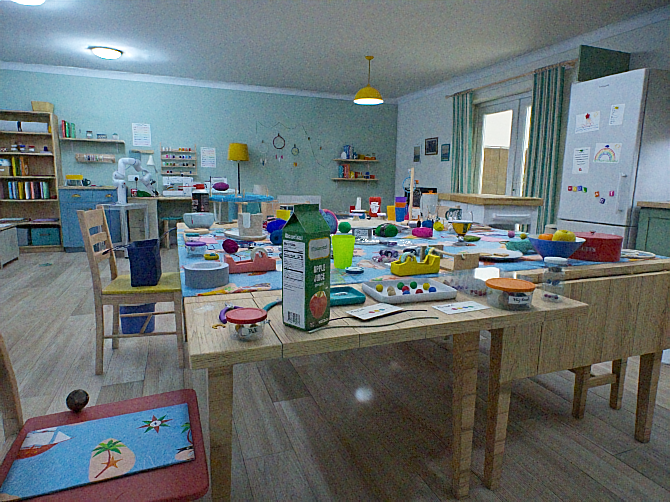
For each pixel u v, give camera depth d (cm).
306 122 697.9
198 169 649.0
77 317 309.3
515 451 164.0
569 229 358.8
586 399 204.3
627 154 310.5
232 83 640.6
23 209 573.0
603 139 327.1
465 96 556.6
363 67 540.2
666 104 309.8
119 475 82.4
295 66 540.9
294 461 156.0
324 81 621.5
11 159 559.5
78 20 392.4
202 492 79.9
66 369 226.5
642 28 361.2
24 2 335.0
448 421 183.6
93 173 599.3
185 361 238.8
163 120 620.8
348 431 175.1
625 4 337.2
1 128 532.9
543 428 179.6
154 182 579.8
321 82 628.3
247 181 678.6
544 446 167.4
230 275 122.6
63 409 187.9
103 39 446.2
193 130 637.7
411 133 714.3
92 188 557.6
